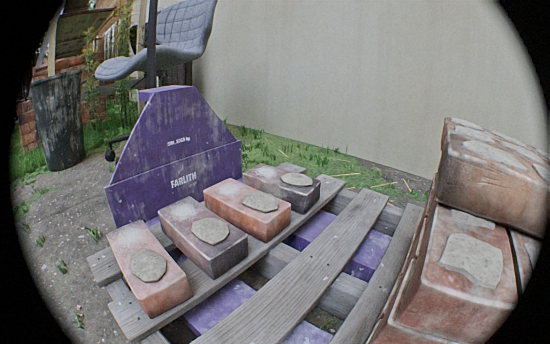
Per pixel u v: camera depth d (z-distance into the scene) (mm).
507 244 150
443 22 902
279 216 559
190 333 432
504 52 724
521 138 792
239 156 943
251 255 507
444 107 1070
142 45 1894
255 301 394
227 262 448
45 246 535
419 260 195
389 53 1169
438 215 208
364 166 1366
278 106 1758
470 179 191
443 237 177
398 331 164
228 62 1932
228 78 1986
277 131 1833
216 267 426
